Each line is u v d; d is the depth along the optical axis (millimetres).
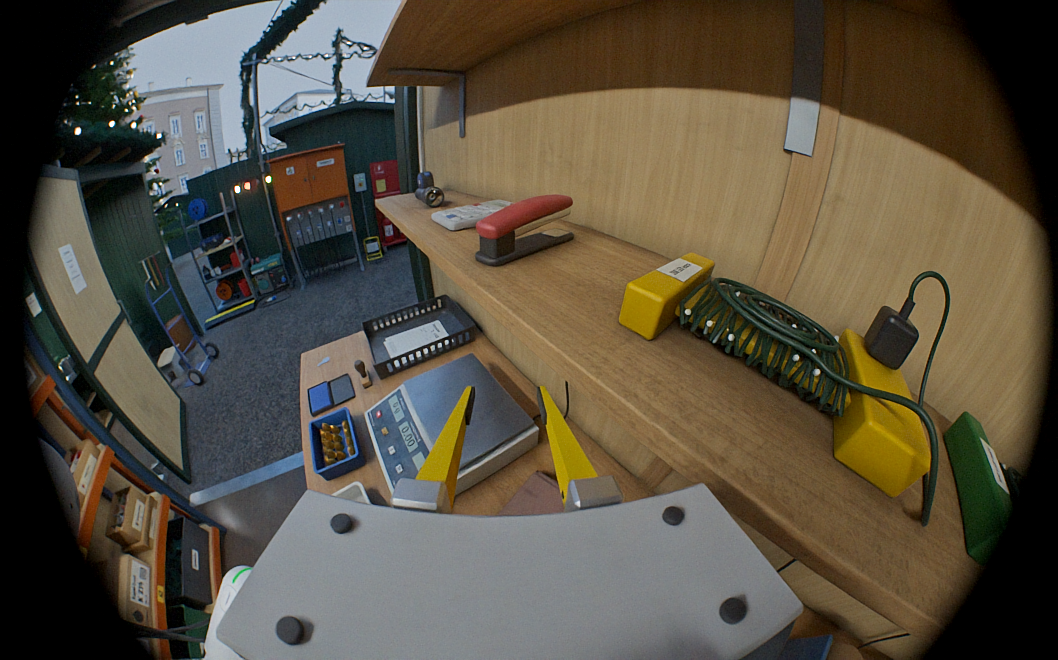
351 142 3087
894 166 83
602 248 327
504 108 464
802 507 65
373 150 3379
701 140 232
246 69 2241
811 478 75
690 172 257
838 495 62
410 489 67
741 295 178
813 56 97
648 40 216
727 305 158
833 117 112
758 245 224
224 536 530
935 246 66
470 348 843
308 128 2539
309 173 2467
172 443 636
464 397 141
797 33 95
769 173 189
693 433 110
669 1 169
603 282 244
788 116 149
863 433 65
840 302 163
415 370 741
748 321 139
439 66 457
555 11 243
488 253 265
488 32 311
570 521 56
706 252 276
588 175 375
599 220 390
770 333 126
